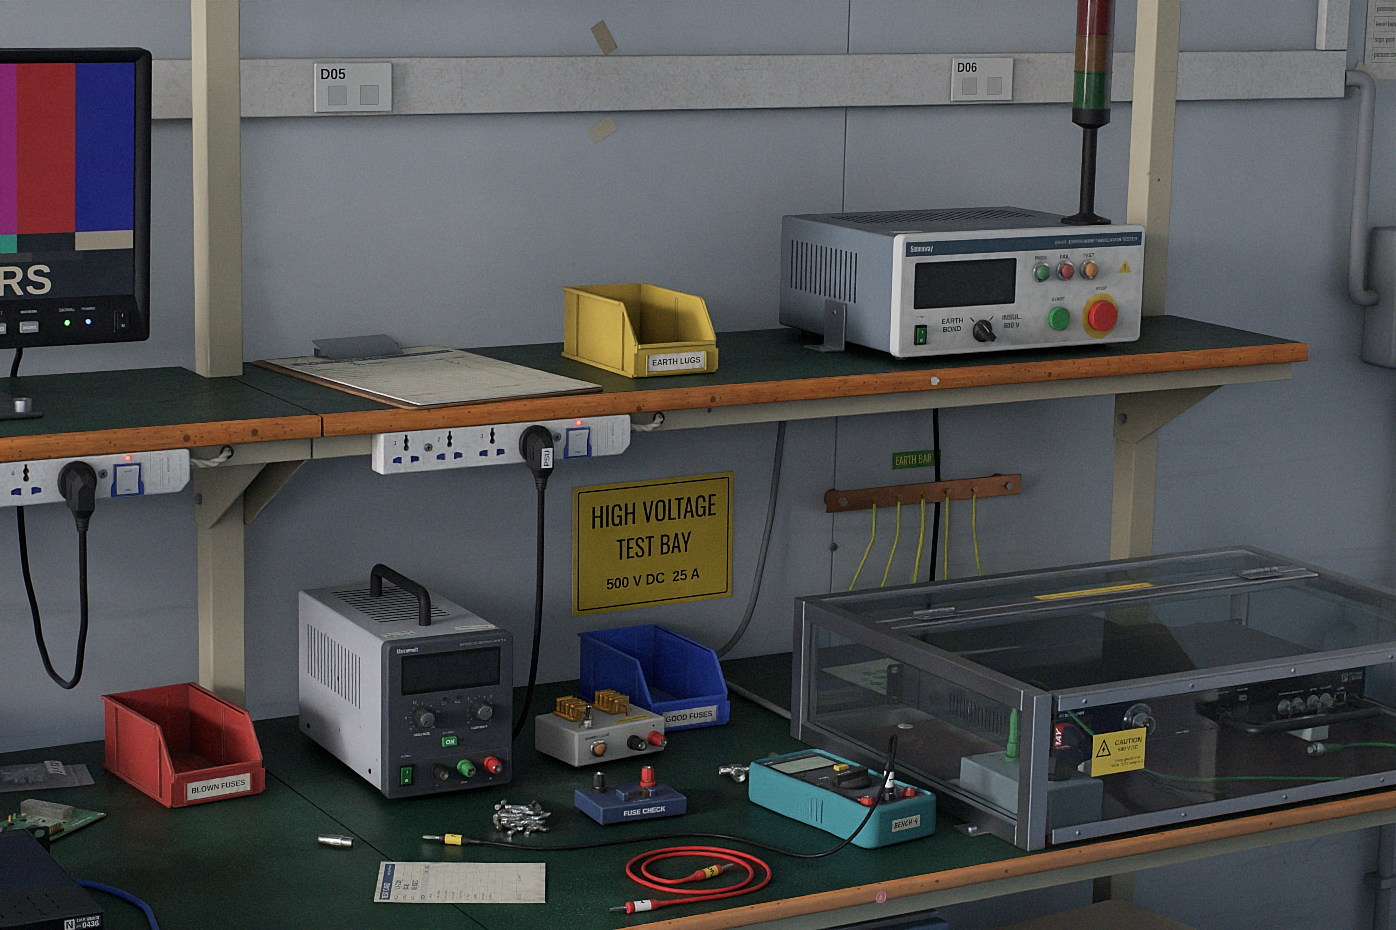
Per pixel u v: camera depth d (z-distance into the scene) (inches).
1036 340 122.66
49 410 104.79
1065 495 141.24
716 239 128.69
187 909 97.04
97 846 103.22
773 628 133.97
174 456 102.26
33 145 102.17
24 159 102.13
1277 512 148.41
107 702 111.89
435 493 123.92
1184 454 144.59
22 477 99.60
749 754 116.18
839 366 118.86
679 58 125.31
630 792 108.28
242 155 116.81
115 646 117.83
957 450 137.46
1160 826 108.02
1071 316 123.37
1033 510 140.41
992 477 137.61
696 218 127.99
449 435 107.86
